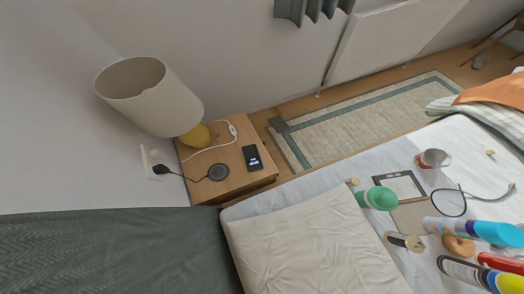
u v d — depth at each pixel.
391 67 1.676
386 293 0.378
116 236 0.234
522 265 0.411
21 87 0.277
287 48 0.989
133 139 0.502
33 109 0.279
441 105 0.830
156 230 0.312
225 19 0.724
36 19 0.373
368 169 0.641
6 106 0.246
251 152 0.713
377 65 1.402
